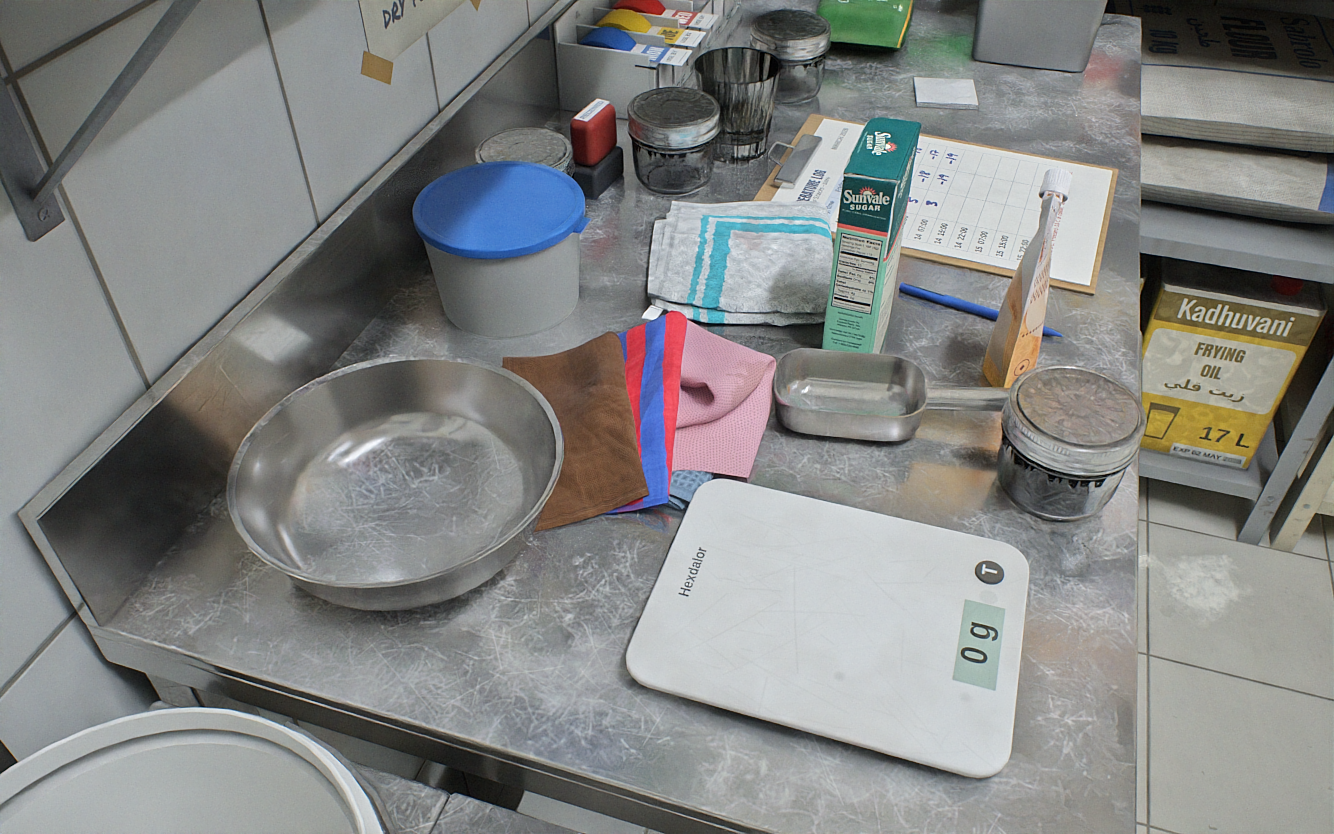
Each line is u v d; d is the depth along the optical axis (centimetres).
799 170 104.7
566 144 95.2
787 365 80.9
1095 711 61.6
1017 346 77.4
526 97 108.4
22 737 64.6
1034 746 59.9
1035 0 119.5
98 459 62.7
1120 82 122.3
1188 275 168.9
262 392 76.4
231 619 66.3
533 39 107.2
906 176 76.4
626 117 115.2
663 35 113.5
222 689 66.0
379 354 85.6
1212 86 150.1
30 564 62.5
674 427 74.1
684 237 95.3
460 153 97.4
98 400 64.9
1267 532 191.0
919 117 115.9
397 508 72.8
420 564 69.2
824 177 105.5
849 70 124.6
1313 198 154.0
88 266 62.0
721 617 64.3
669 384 75.4
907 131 76.7
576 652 64.5
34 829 44.7
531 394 71.7
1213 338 169.8
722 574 66.7
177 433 68.7
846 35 125.8
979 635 63.3
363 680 63.1
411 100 92.1
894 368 80.6
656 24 117.9
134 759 46.0
